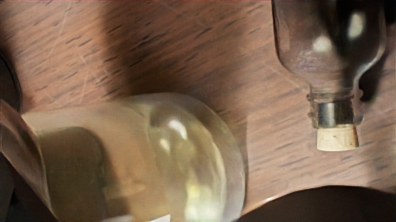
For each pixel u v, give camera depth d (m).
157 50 0.398
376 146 0.342
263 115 0.370
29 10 0.442
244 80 0.373
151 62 0.401
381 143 0.340
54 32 0.434
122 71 0.412
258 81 0.369
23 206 0.110
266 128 0.370
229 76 0.377
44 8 0.435
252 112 0.373
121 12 0.407
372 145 0.343
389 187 0.341
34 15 0.440
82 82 0.427
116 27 0.410
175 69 0.393
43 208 0.110
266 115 0.369
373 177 0.344
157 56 0.398
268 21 0.362
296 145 0.362
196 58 0.386
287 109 0.363
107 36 0.414
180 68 0.392
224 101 0.380
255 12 0.365
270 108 0.367
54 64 0.437
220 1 0.375
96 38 0.418
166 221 0.333
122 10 0.407
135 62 0.406
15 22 0.449
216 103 0.383
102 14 0.414
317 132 0.356
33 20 0.441
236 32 0.372
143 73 0.404
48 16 0.435
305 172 0.362
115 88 0.416
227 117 0.381
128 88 0.411
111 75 0.416
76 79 0.429
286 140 0.365
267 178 0.373
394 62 0.333
